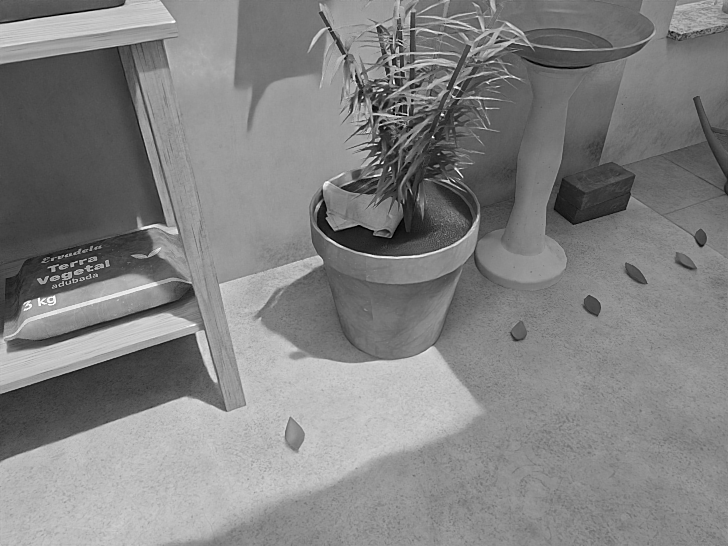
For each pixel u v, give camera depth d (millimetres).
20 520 1142
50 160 1282
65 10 827
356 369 1423
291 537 1109
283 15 1317
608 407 1327
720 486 1176
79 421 1318
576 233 1835
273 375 1412
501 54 981
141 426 1305
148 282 1146
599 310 1554
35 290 1121
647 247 1776
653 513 1135
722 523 1118
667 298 1601
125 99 1276
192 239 1031
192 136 1388
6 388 1061
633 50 1197
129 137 1326
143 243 1236
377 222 1295
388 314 1311
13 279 1226
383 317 1321
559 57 1185
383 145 1080
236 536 1112
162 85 859
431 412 1323
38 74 1177
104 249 1223
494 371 1412
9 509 1159
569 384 1379
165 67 847
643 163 2161
